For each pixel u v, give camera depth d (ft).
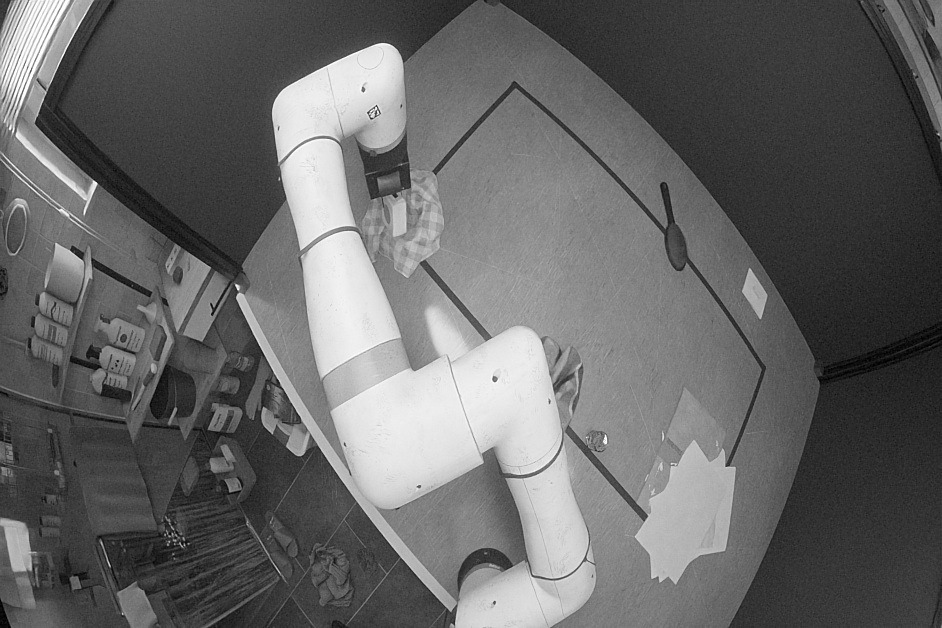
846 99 1.146
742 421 2.671
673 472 2.602
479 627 1.712
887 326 1.461
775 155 2.128
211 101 1.807
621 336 2.860
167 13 1.069
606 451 2.677
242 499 4.971
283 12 1.917
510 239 3.037
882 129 0.896
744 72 1.955
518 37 3.544
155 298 3.102
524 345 1.342
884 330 1.517
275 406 4.386
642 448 2.671
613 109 3.332
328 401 1.295
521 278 2.968
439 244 3.036
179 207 1.988
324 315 1.259
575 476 2.645
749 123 2.210
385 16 2.818
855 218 1.533
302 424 4.682
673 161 3.213
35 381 1.156
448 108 3.329
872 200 1.266
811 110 1.535
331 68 1.402
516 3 3.510
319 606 4.812
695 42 2.197
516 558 2.523
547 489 1.463
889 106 0.733
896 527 0.716
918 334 0.989
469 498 2.627
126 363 2.750
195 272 2.973
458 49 3.507
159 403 3.604
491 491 2.636
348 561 4.913
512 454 1.395
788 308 2.870
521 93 3.362
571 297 2.931
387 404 1.256
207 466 4.548
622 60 3.012
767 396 2.704
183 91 1.528
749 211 2.770
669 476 2.598
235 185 2.470
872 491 1.211
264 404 4.374
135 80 1.093
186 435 3.991
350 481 2.659
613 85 3.343
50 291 1.204
